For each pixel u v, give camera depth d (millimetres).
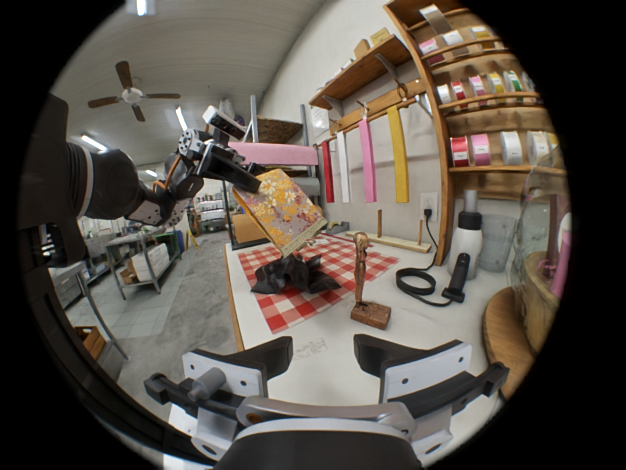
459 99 204
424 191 476
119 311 1098
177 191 263
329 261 486
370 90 554
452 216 362
